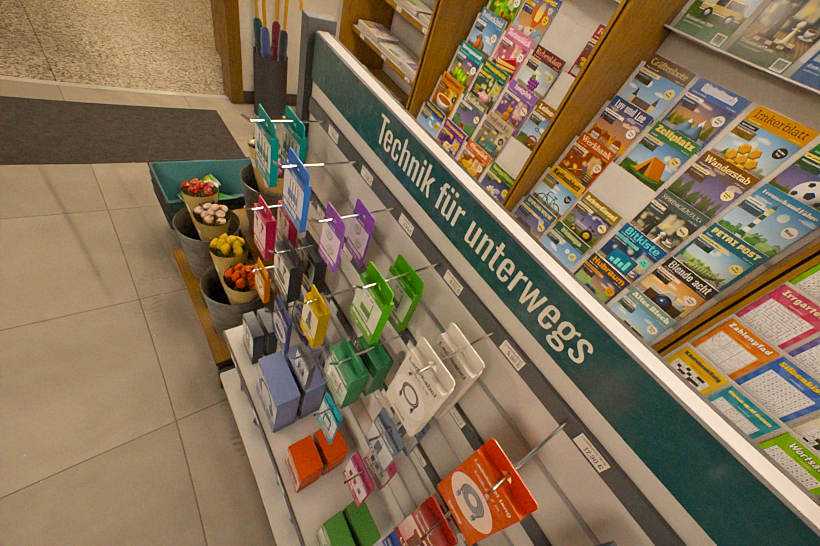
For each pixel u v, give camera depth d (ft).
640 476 1.460
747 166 5.149
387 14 10.046
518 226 1.691
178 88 9.428
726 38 5.175
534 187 6.829
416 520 1.971
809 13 4.706
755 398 5.070
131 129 7.904
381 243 2.523
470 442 2.212
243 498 4.402
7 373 4.601
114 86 8.675
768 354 4.923
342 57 2.356
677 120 5.576
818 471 4.718
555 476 1.792
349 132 2.503
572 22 6.466
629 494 1.485
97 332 5.124
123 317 5.340
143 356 5.078
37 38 8.915
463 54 7.734
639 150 5.831
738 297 4.599
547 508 1.885
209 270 4.719
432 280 2.174
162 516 4.134
